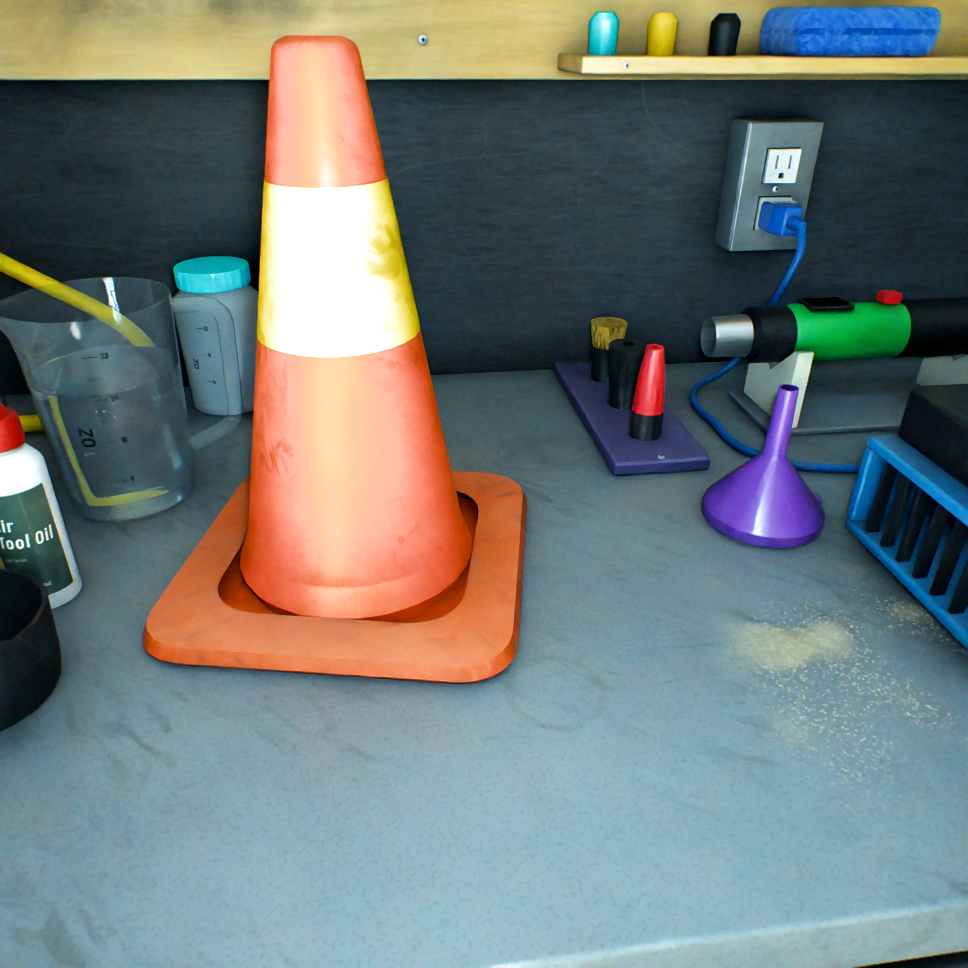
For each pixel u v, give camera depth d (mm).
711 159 743
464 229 743
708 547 529
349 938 299
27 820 343
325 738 384
